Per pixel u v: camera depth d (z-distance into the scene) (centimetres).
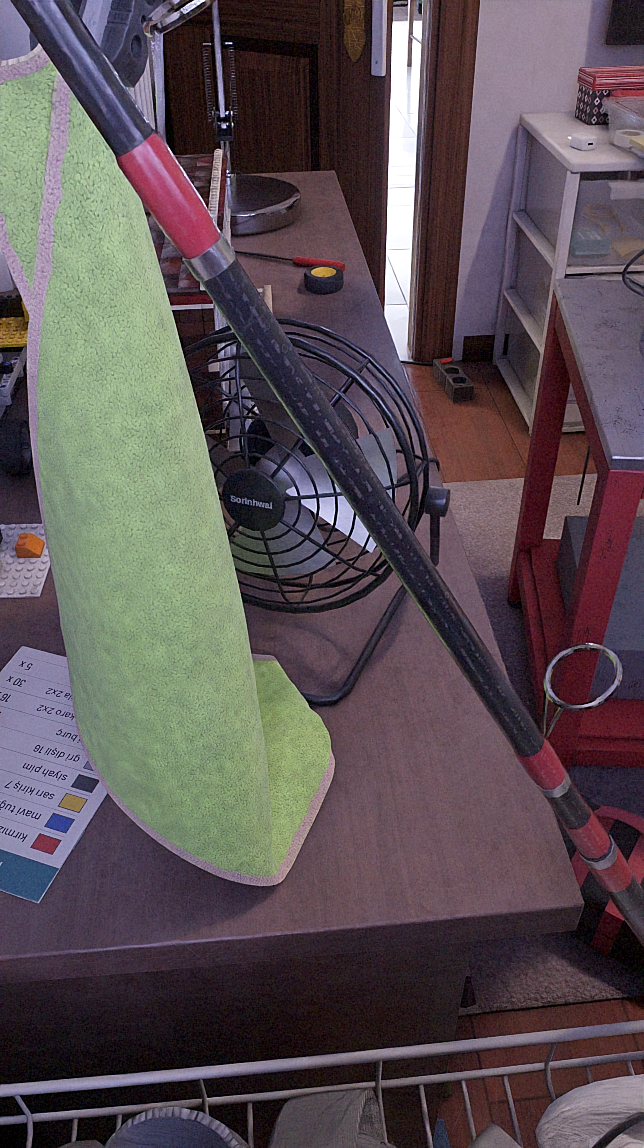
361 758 48.6
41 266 28.4
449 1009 54.1
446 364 231.1
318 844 44.5
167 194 16.6
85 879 43.2
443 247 219.6
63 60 15.0
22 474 70.3
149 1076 40.2
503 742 49.3
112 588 34.0
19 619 57.4
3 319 83.6
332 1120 38.7
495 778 47.4
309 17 146.1
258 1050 55.5
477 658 26.0
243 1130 64.3
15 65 24.5
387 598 58.5
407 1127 67.0
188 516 33.2
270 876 41.7
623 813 114.8
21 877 43.1
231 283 17.9
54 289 28.9
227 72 161.0
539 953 114.4
